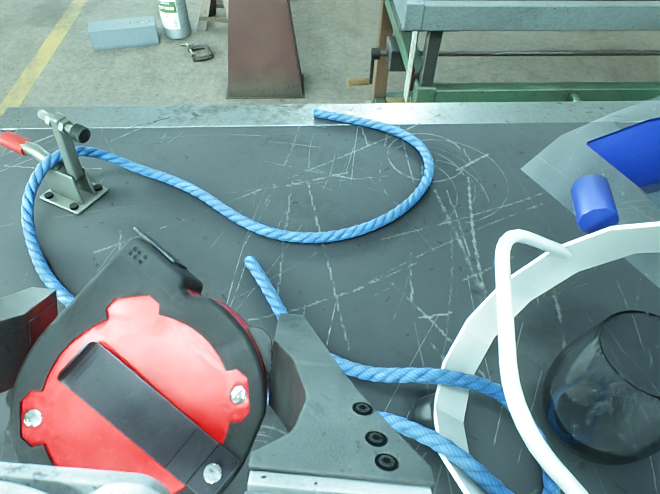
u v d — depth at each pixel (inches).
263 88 93.41
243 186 21.84
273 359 6.52
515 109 26.51
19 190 21.31
